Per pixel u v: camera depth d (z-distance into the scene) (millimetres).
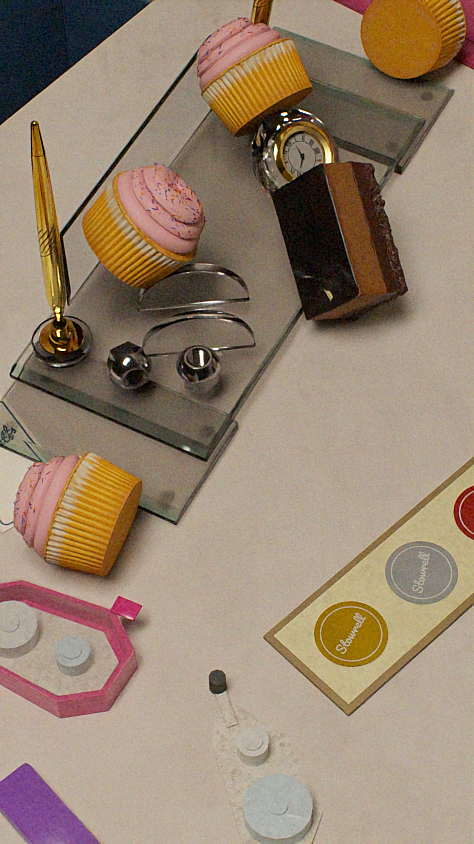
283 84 1116
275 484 1063
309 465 1069
